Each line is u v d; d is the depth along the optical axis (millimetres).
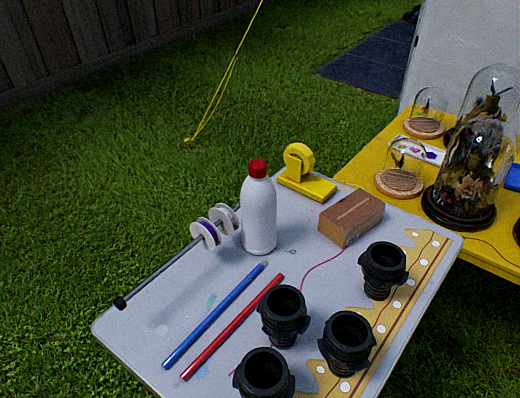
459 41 1839
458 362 1319
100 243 1691
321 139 2242
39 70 2452
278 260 821
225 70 2883
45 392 1253
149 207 1845
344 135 2283
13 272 1585
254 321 720
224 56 3077
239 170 2014
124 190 1909
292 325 617
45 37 2393
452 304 1456
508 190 1165
